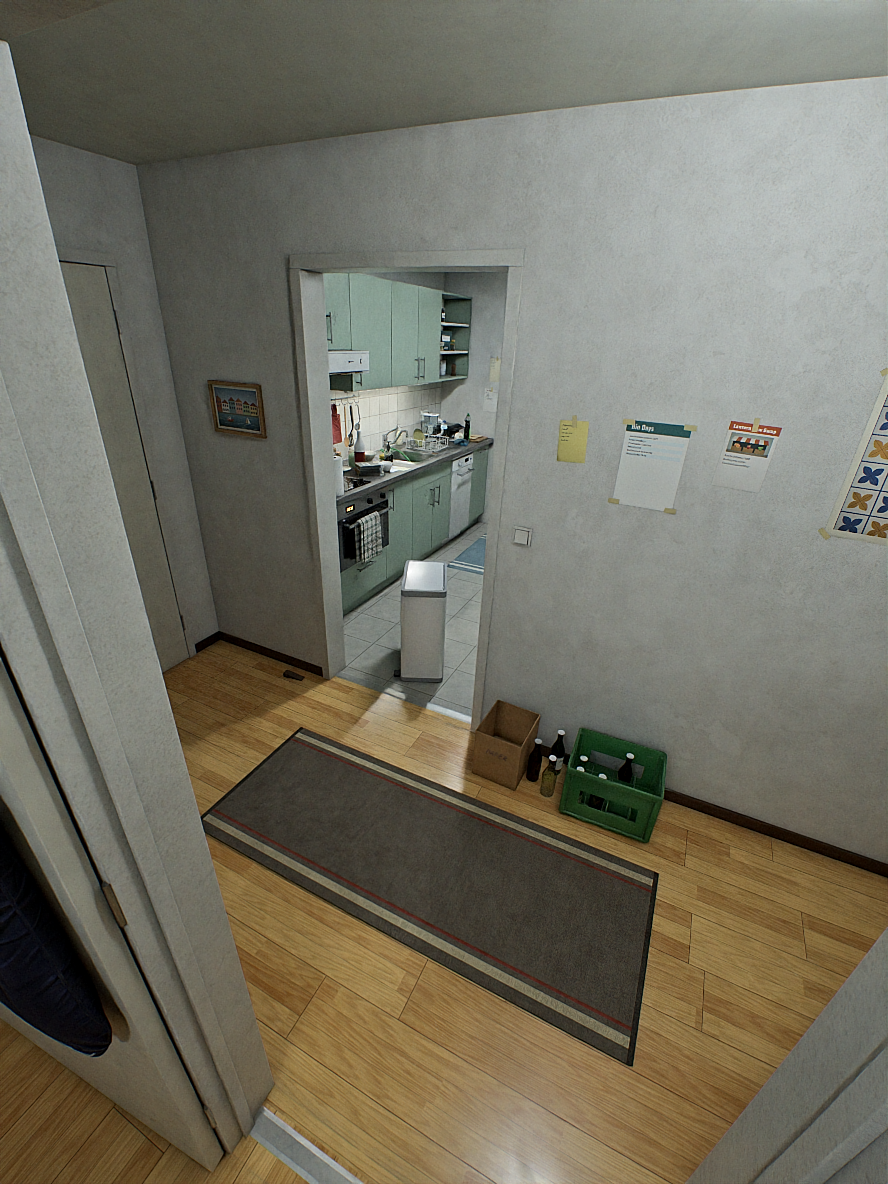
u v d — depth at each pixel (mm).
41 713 597
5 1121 1271
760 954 1728
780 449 1612
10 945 672
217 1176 1210
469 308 4796
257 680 2972
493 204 1688
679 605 1951
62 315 521
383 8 1069
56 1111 1296
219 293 2297
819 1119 393
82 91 1504
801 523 1667
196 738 2533
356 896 1853
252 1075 1250
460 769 2430
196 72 1375
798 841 2106
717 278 1510
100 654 647
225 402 2524
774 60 1179
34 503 529
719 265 1496
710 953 1727
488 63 1273
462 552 4853
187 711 2706
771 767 2046
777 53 1149
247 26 1151
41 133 1856
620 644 2123
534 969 1659
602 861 2020
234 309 2296
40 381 517
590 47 1177
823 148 1304
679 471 1765
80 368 548
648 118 1432
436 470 4317
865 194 1304
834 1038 428
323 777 2343
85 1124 1277
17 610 549
